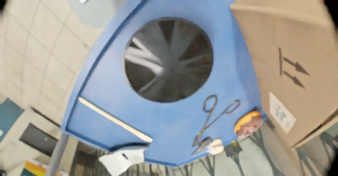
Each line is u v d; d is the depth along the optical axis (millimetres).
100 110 192
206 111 231
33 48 544
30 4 345
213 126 286
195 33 113
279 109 154
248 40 132
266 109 240
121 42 130
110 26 103
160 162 408
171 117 233
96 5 328
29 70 640
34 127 829
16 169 427
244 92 219
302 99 76
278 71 104
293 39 53
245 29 118
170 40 116
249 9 81
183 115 234
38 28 473
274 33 72
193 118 247
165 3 107
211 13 118
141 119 226
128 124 233
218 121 274
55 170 146
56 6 436
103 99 182
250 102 248
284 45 68
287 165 1224
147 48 118
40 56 607
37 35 500
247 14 90
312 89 55
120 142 282
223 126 298
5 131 559
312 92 56
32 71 657
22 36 447
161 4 108
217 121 273
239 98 229
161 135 275
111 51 135
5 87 635
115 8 355
